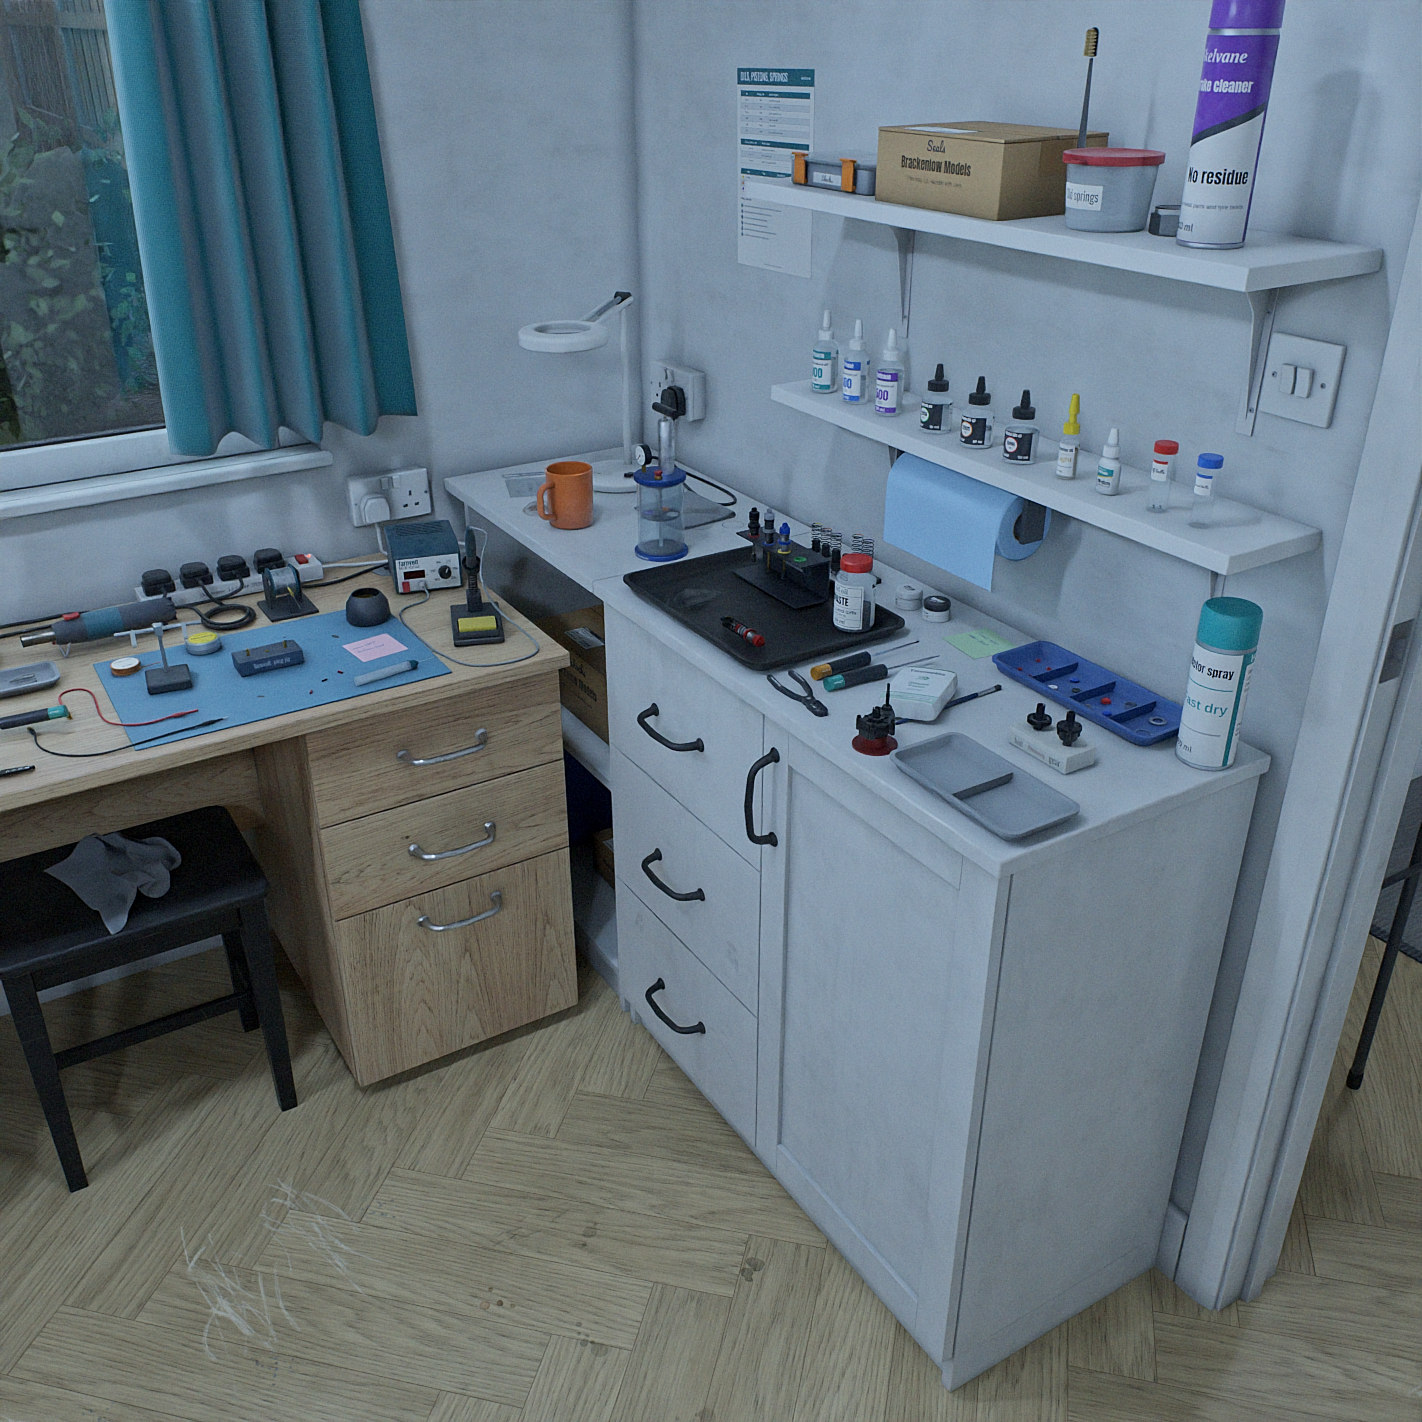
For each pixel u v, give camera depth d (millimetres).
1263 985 1672
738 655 1775
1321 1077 1776
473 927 2260
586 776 2760
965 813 1453
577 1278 1965
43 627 2206
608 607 2063
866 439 2105
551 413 2601
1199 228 1323
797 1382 1814
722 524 2280
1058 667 1777
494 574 2620
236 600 2312
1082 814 1460
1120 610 1739
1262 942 1656
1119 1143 1771
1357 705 1468
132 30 1871
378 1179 2133
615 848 2274
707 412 2491
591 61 2373
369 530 2501
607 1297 1936
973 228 1520
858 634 1877
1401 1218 2052
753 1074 2030
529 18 2289
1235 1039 1734
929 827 1468
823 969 1785
